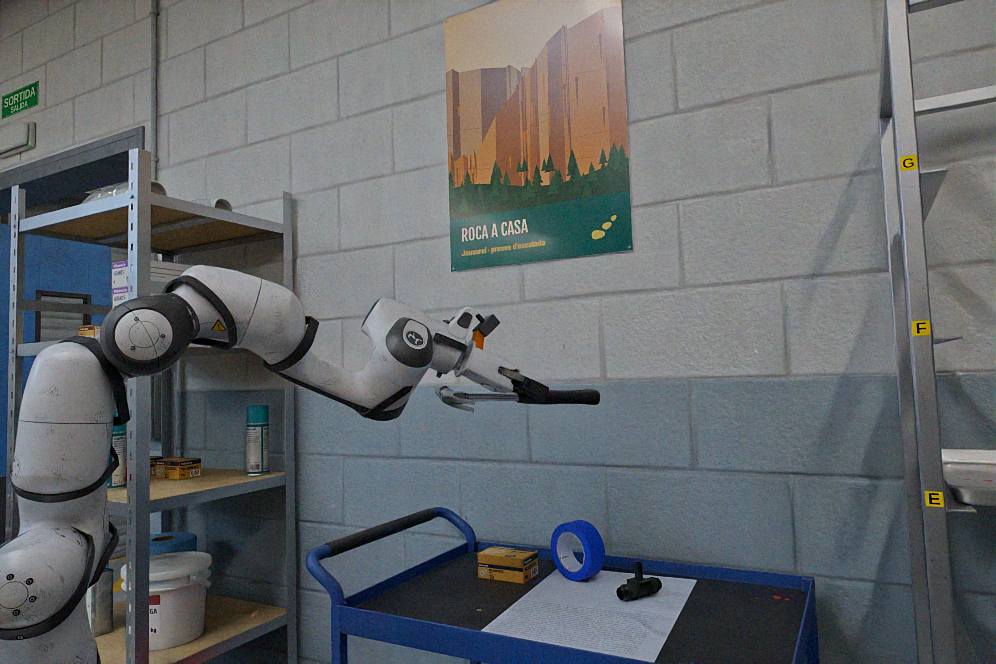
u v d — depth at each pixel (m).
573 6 1.633
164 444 2.248
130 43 2.524
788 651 1.009
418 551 1.787
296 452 2.019
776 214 1.392
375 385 1.121
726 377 1.428
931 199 0.965
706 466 1.437
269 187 2.125
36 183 2.841
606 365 1.556
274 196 2.112
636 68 1.554
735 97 1.443
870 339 1.299
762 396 1.389
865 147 1.318
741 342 1.414
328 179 2.005
